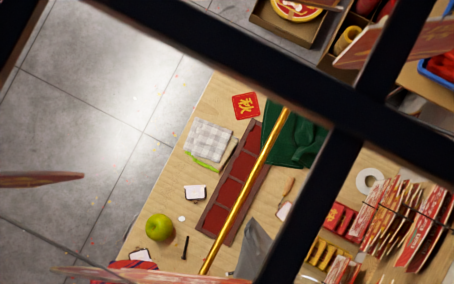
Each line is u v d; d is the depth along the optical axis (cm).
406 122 66.8
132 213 400.0
